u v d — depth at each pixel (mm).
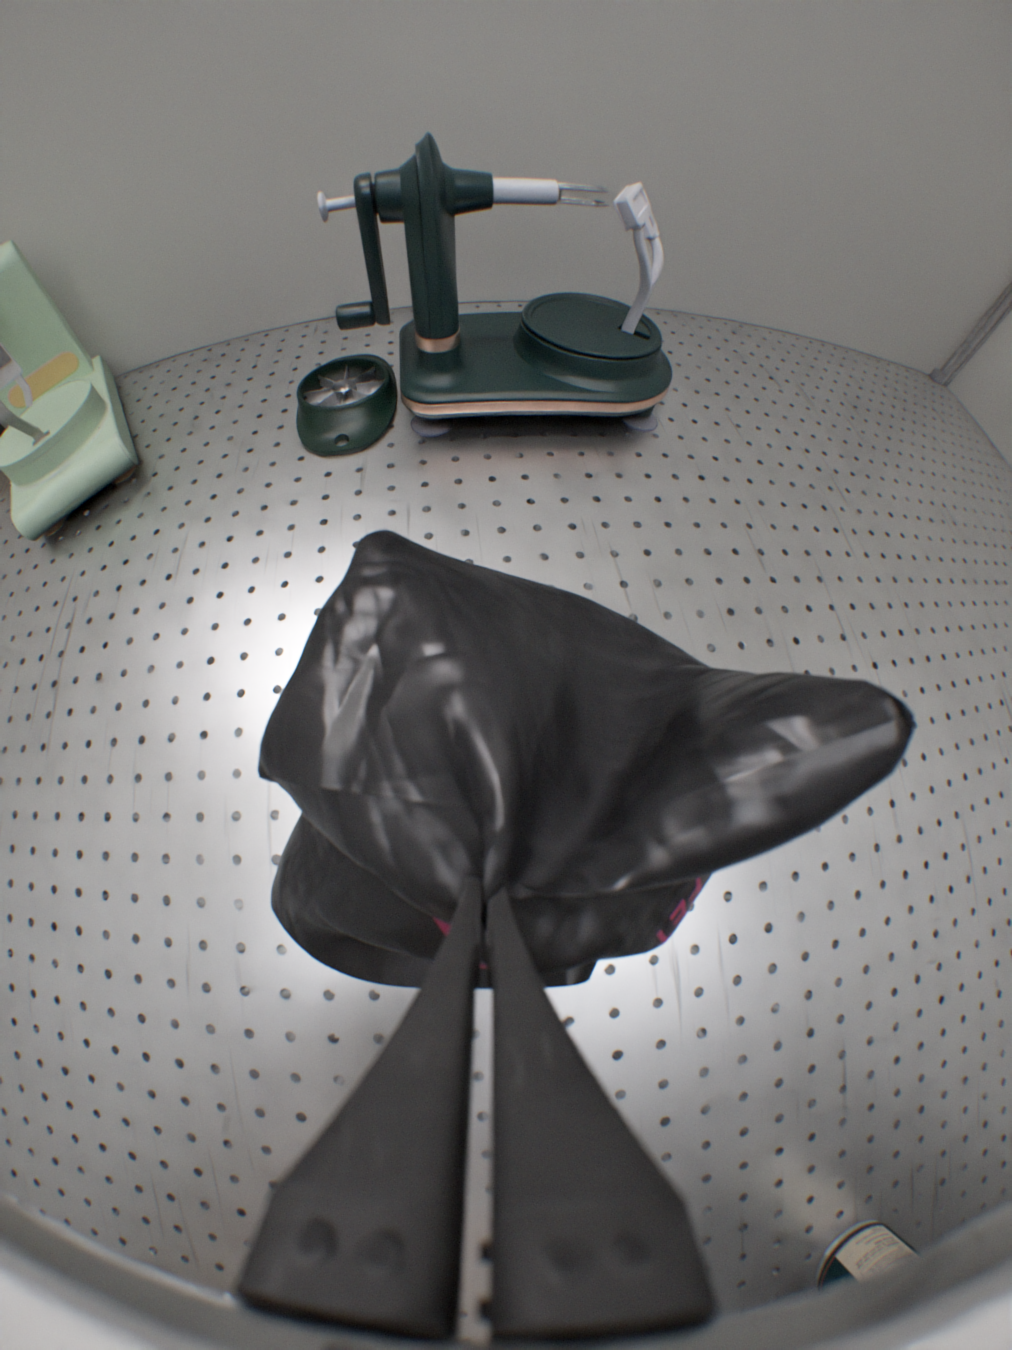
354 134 234
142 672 266
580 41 164
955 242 241
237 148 224
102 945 205
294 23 140
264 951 209
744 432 338
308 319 412
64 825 230
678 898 143
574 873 114
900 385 403
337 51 166
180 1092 176
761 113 193
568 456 321
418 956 157
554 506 302
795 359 397
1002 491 339
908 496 320
